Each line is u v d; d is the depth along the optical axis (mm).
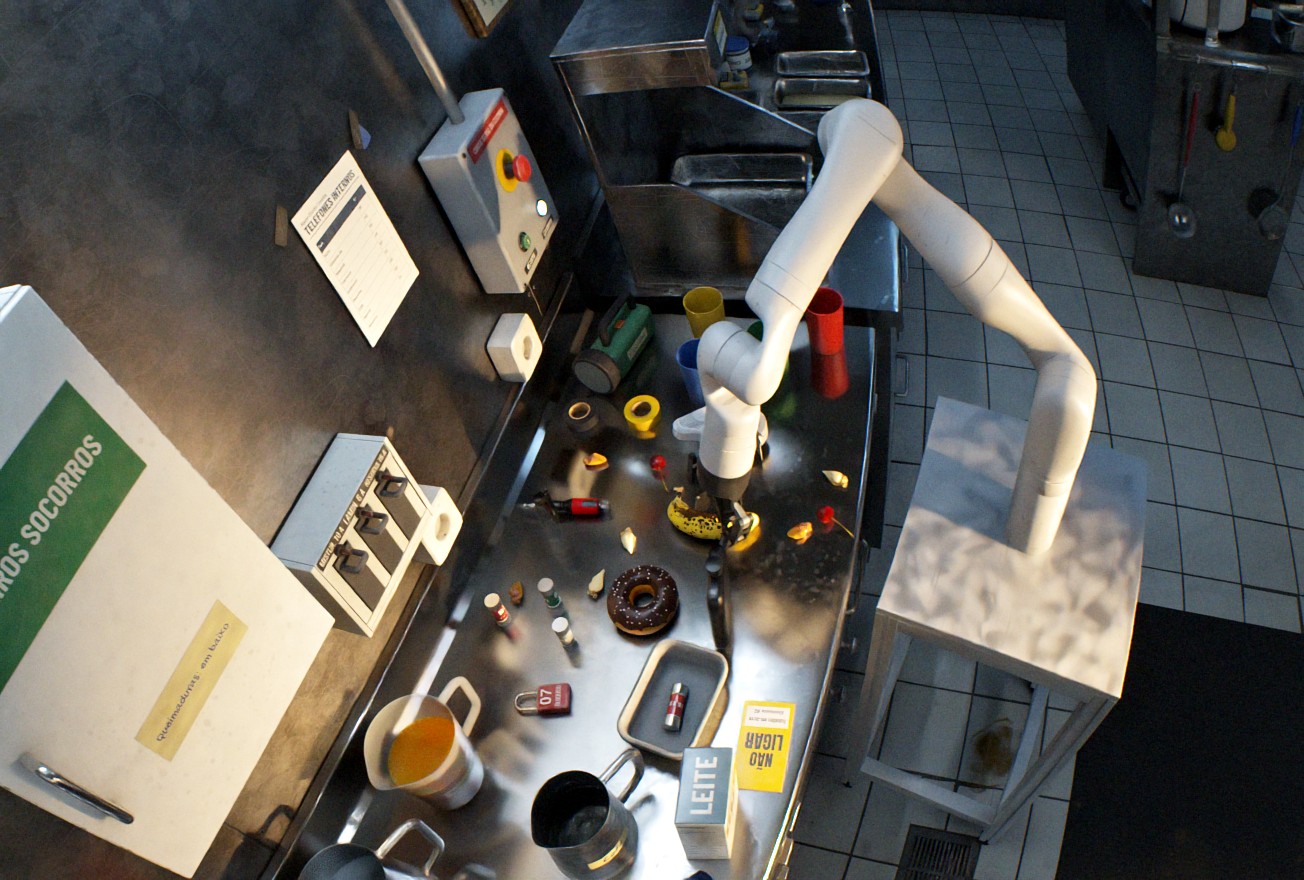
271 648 767
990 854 1174
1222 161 1028
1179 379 1322
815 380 1133
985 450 958
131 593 638
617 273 1517
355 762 1101
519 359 1245
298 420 962
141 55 720
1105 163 1686
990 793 1249
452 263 1163
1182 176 1167
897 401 1935
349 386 1022
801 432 1098
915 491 1003
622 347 1312
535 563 1227
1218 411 1191
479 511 1256
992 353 1805
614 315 1305
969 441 983
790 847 1085
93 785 629
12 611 558
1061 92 2078
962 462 975
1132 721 1077
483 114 1059
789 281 746
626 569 1136
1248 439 1088
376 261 1022
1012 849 1144
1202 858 791
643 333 1338
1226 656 948
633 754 846
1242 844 727
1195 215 1221
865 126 639
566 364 1427
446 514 1141
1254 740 807
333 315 982
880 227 1221
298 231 912
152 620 657
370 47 969
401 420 1113
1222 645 967
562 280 1429
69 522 586
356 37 946
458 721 1132
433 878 972
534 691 1086
